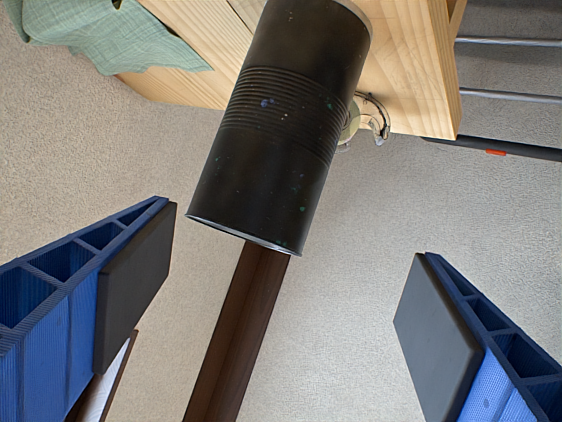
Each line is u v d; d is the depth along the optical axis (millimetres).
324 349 1097
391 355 1022
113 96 735
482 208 1025
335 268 1145
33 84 620
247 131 318
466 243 1018
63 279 64
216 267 1094
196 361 1108
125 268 64
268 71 326
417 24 336
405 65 397
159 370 991
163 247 84
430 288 76
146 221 76
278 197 310
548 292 918
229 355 1206
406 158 1145
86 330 59
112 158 760
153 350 959
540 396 53
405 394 984
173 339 1010
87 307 57
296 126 317
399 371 1004
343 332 1088
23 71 605
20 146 623
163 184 877
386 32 359
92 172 732
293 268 1200
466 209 1040
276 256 1229
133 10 466
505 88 1081
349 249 1143
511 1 1139
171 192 901
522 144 884
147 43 524
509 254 971
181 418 1106
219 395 1185
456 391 60
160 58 570
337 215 1187
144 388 961
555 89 1028
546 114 1021
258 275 1238
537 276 935
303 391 1090
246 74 339
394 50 380
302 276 1181
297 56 323
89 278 56
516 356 63
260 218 306
